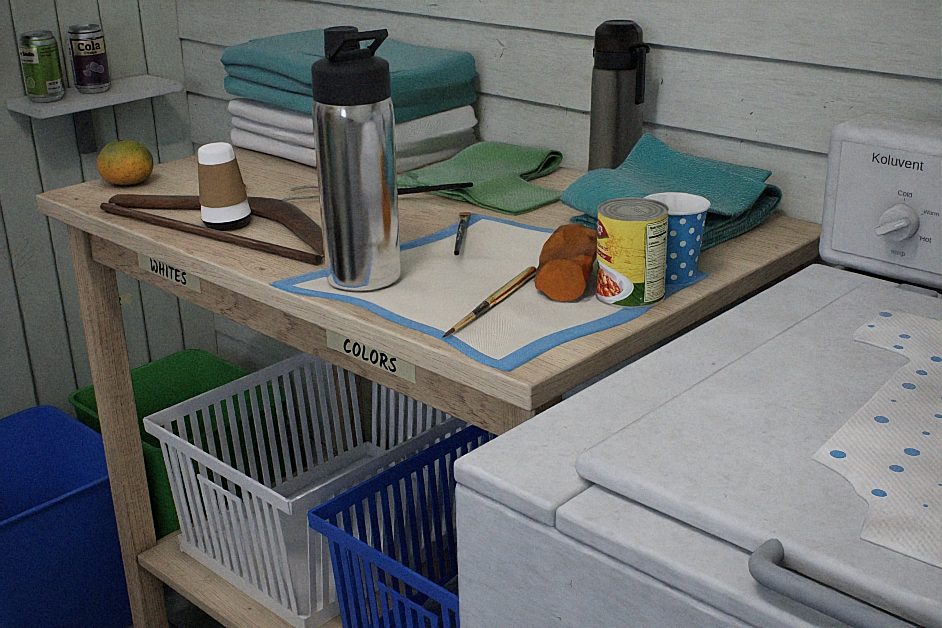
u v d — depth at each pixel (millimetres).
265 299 1365
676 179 1521
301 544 1943
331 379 2112
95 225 1608
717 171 1496
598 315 1241
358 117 1235
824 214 1308
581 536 860
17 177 2234
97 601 2125
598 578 861
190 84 2434
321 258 1407
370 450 2202
